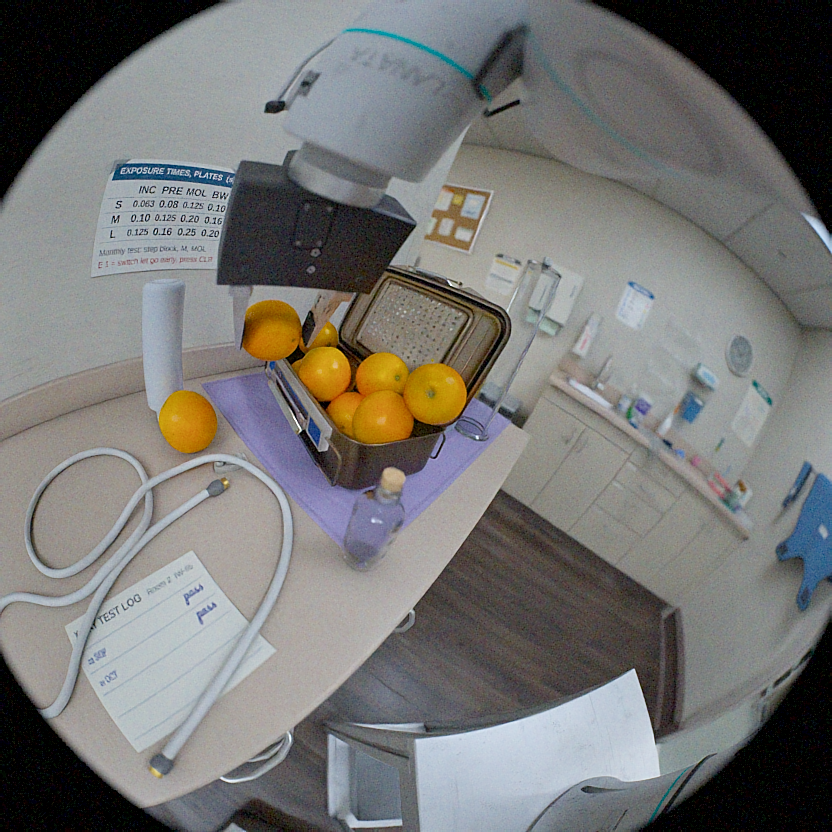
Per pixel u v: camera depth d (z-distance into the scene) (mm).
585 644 972
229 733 75
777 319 602
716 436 1182
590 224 1343
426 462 351
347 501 284
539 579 1307
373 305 424
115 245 160
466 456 437
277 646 144
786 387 656
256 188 100
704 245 873
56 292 115
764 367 799
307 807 220
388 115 73
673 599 1116
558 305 1579
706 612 769
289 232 138
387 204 162
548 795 68
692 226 875
